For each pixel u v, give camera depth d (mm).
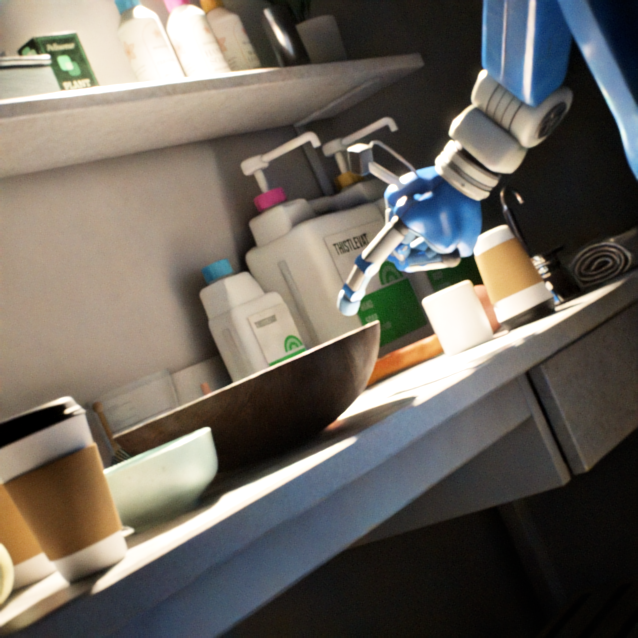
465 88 2452
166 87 1431
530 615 1996
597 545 2237
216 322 1565
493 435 1112
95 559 740
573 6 805
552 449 1184
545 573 1973
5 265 1421
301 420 991
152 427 979
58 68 1461
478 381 1056
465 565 1906
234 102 1606
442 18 2482
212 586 795
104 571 734
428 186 1169
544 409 1220
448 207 1156
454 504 1255
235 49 1695
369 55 2210
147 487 850
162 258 1626
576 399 1216
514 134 1137
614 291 1328
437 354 1438
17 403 1369
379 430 927
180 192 1697
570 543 2167
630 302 1353
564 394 1200
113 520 752
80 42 1499
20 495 737
